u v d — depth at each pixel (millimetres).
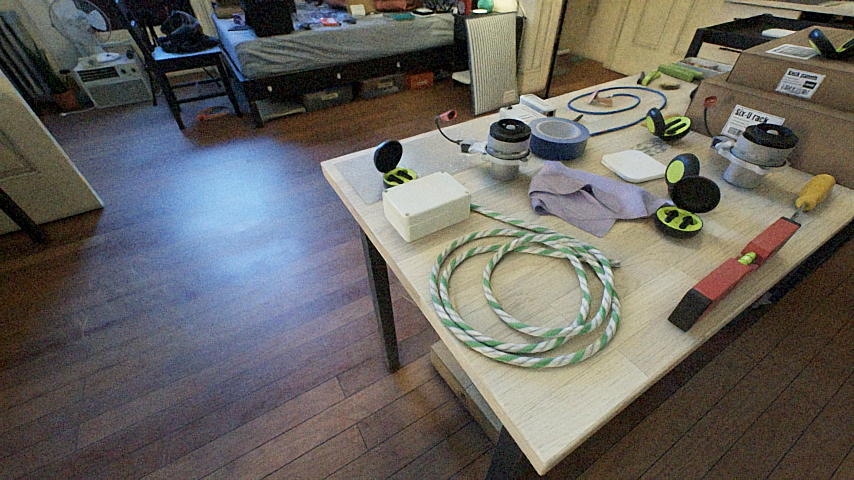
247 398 1087
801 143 626
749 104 668
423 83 3118
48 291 1424
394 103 2875
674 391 1083
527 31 2702
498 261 480
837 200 571
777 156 549
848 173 590
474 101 2629
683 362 1153
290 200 1873
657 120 690
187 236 1666
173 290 1418
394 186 582
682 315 386
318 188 1955
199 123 2637
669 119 737
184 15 2396
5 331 1284
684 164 532
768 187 602
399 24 2680
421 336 1241
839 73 586
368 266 844
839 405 1044
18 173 1601
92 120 2710
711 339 1215
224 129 2551
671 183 555
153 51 2516
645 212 534
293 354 1196
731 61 2205
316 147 2320
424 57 2898
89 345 1235
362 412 1050
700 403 1055
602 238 511
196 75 3509
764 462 938
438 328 419
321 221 1736
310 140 2398
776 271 458
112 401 1086
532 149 696
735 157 582
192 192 1945
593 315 412
